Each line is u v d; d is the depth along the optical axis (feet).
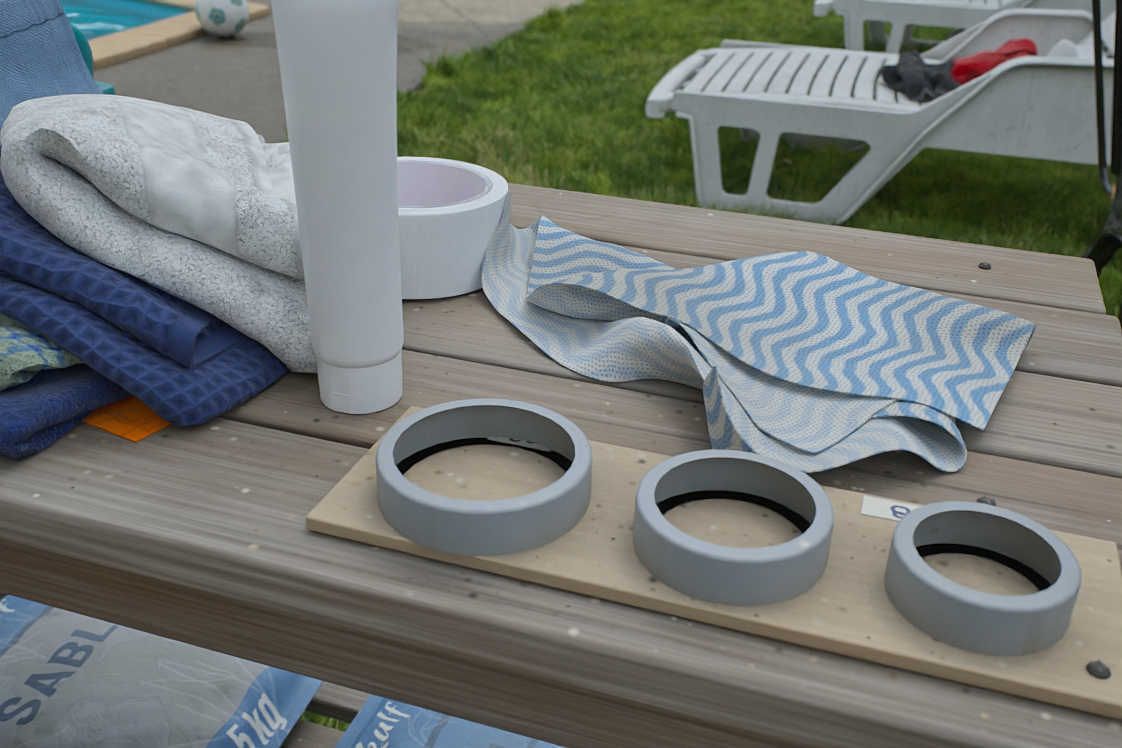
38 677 2.784
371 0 1.280
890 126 8.718
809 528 1.167
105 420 1.480
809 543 1.144
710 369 1.519
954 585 1.088
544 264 1.925
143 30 15.079
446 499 1.198
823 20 17.493
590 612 1.163
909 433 1.455
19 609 3.045
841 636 1.106
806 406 1.543
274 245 1.513
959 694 1.070
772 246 2.124
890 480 1.401
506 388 1.591
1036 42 10.184
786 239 2.159
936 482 1.399
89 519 1.290
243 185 1.531
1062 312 1.878
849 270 1.852
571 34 16.058
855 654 1.104
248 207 1.499
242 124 1.811
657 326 1.575
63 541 1.316
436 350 1.702
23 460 1.394
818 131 8.902
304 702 2.904
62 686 2.742
